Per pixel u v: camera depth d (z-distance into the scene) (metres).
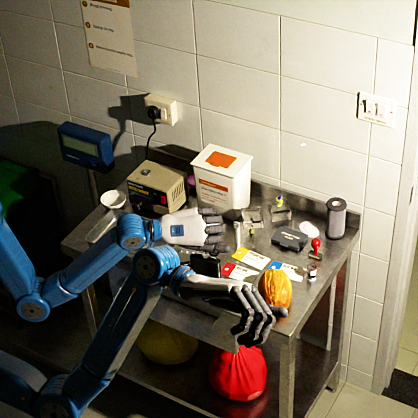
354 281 2.708
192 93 2.593
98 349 1.710
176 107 2.667
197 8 2.372
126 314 1.668
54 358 3.132
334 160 2.441
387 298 2.667
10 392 1.764
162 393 2.848
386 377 2.993
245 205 2.615
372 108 2.237
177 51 2.518
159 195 2.570
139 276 1.641
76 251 2.528
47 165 3.269
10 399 1.770
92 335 2.872
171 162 2.812
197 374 2.888
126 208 2.671
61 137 2.948
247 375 2.700
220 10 2.330
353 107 2.284
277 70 2.352
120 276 2.476
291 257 2.445
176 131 2.739
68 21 2.699
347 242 2.482
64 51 2.801
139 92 2.722
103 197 2.677
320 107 2.349
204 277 1.595
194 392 2.825
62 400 1.737
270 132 2.513
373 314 2.754
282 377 2.393
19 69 2.996
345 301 2.700
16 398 1.766
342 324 2.765
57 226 3.421
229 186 2.493
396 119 2.227
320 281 2.358
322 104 2.338
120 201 2.682
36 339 3.215
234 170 2.480
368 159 2.368
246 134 2.573
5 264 2.322
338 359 2.883
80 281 2.368
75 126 2.932
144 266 1.632
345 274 2.599
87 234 2.511
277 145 2.530
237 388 2.723
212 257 2.278
